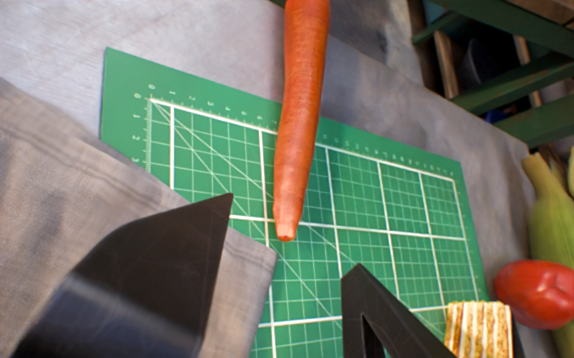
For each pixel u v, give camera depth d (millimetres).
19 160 139
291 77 224
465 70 1956
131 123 170
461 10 386
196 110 193
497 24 407
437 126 354
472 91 570
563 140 1539
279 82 241
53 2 167
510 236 388
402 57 1997
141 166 168
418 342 101
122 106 170
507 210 400
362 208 252
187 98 191
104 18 179
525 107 2099
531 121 530
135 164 163
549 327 299
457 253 310
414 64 2059
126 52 182
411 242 275
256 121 215
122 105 170
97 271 52
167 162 176
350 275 137
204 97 198
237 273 176
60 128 152
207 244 80
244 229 192
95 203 148
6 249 129
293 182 197
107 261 55
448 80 1925
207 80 202
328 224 229
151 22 195
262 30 244
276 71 241
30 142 142
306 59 224
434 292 276
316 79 222
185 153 183
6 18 153
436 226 301
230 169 196
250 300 175
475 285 313
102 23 178
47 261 135
